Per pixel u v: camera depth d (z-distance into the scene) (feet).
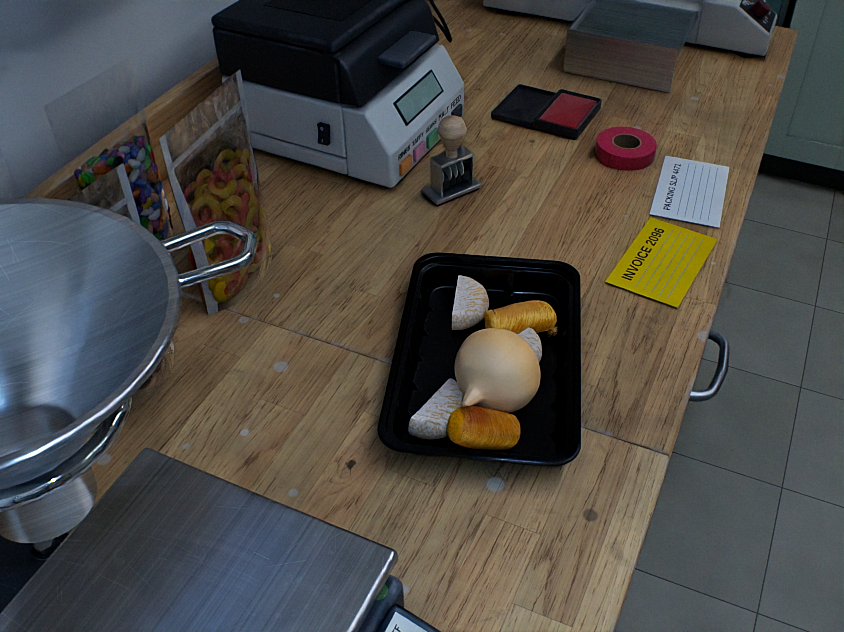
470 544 2.056
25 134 2.736
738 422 6.015
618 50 3.673
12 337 1.186
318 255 2.898
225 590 1.711
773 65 3.892
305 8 3.063
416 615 1.921
